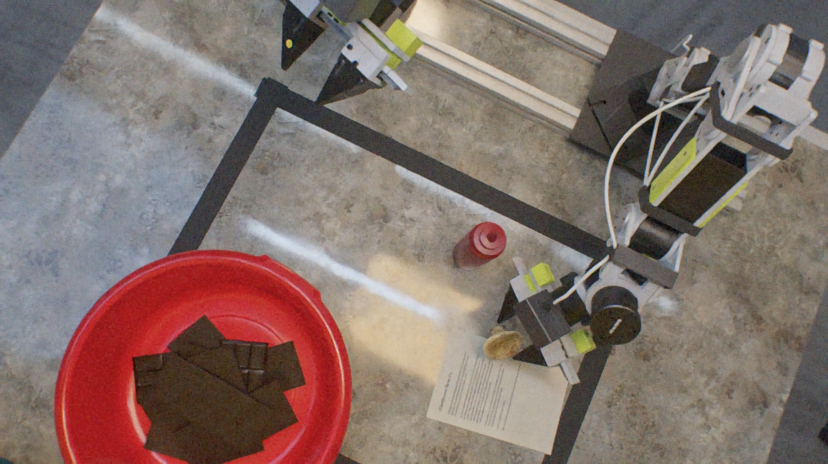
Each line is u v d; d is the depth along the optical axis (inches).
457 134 42.49
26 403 37.16
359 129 41.91
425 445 38.82
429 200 41.52
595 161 43.06
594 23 45.00
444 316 40.30
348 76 24.39
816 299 42.81
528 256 41.48
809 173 44.38
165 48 41.66
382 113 42.26
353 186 41.22
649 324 41.44
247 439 36.43
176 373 36.05
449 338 40.06
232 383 36.69
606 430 39.99
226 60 41.90
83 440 32.96
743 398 41.16
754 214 43.46
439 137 42.34
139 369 37.43
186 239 39.63
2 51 70.45
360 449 38.43
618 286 31.64
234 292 39.13
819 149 44.78
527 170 42.50
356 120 42.01
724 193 28.45
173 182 40.19
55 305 38.25
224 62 41.87
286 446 38.00
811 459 70.88
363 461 38.33
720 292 42.27
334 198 40.96
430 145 42.18
